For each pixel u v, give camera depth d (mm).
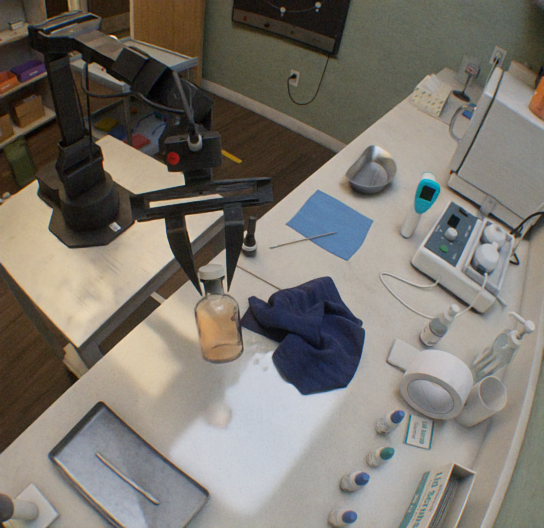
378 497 444
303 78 2371
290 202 801
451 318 551
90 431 448
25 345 1379
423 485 441
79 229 737
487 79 1563
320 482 454
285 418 509
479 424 526
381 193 870
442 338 629
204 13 2304
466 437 510
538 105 658
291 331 554
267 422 502
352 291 671
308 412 519
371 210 823
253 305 607
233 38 2478
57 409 460
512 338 498
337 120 2422
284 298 589
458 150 841
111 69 372
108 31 3739
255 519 412
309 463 471
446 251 679
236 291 638
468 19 1493
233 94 2809
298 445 486
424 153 1033
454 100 1397
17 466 390
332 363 554
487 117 739
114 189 755
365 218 801
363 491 449
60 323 612
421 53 1792
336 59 2140
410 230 762
